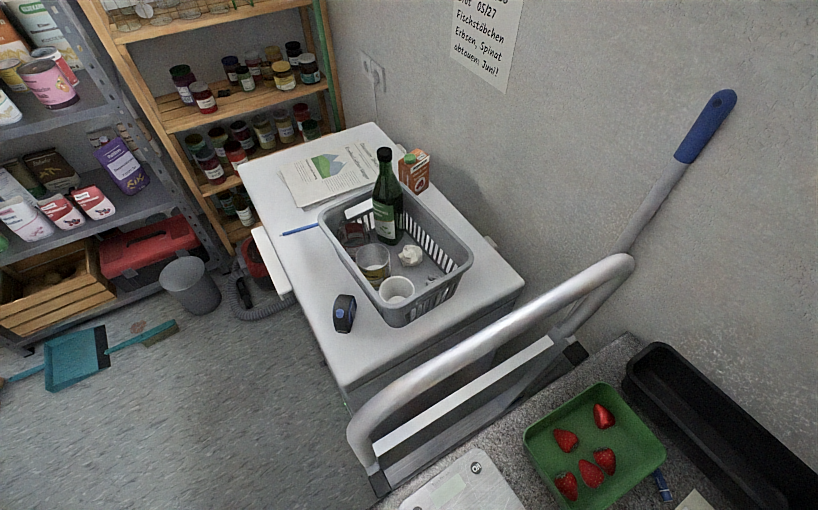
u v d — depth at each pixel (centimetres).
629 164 63.5
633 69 56.7
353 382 76.9
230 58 161.3
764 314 54.6
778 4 40.7
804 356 52.3
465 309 85.5
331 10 147.1
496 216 104.8
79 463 142.9
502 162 92.9
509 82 80.0
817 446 55.6
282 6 139.1
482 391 68.4
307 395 157.8
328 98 197.4
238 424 151.0
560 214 82.6
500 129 88.6
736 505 58.7
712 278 59.1
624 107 60.3
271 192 110.6
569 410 67.9
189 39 156.2
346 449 144.9
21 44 126.7
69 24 106.2
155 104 161.1
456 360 37.6
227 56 162.6
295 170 113.6
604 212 72.1
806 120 42.5
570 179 76.1
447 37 91.9
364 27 128.4
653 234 64.9
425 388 36.5
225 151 169.3
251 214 199.3
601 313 84.0
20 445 147.0
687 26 48.6
